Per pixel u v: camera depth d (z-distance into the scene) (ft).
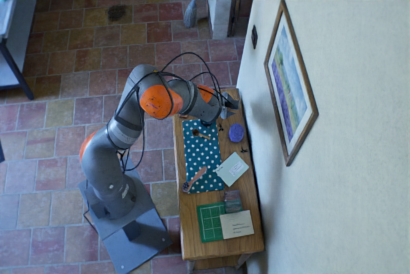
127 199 5.723
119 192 5.341
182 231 5.554
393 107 2.140
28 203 8.132
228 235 5.548
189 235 5.531
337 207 3.036
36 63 10.010
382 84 2.243
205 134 6.345
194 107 4.931
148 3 11.303
